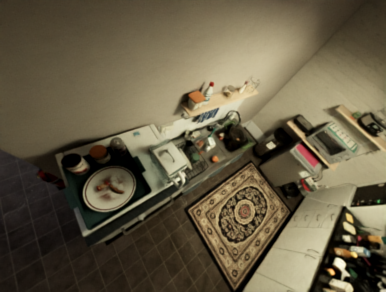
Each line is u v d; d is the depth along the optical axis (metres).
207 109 1.078
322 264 1.301
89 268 1.433
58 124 0.624
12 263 1.301
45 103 0.527
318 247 1.507
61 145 0.727
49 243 1.432
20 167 1.657
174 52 0.662
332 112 1.966
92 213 0.628
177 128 1.322
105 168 0.717
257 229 2.162
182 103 1.026
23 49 0.388
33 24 0.364
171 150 0.637
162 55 0.640
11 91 0.445
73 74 0.503
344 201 1.875
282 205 2.519
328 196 2.187
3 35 0.351
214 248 1.858
